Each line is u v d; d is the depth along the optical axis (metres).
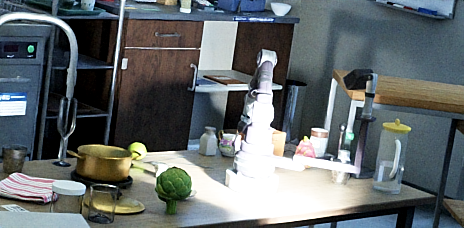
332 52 8.018
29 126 6.171
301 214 4.099
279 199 4.215
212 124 7.870
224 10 7.283
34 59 6.095
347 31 7.926
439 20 7.445
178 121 7.033
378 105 5.146
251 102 4.428
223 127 7.939
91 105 6.858
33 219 3.285
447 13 7.388
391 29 7.689
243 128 4.378
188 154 4.628
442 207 5.792
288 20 7.422
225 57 7.806
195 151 4.689
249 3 7.398
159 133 6.958
